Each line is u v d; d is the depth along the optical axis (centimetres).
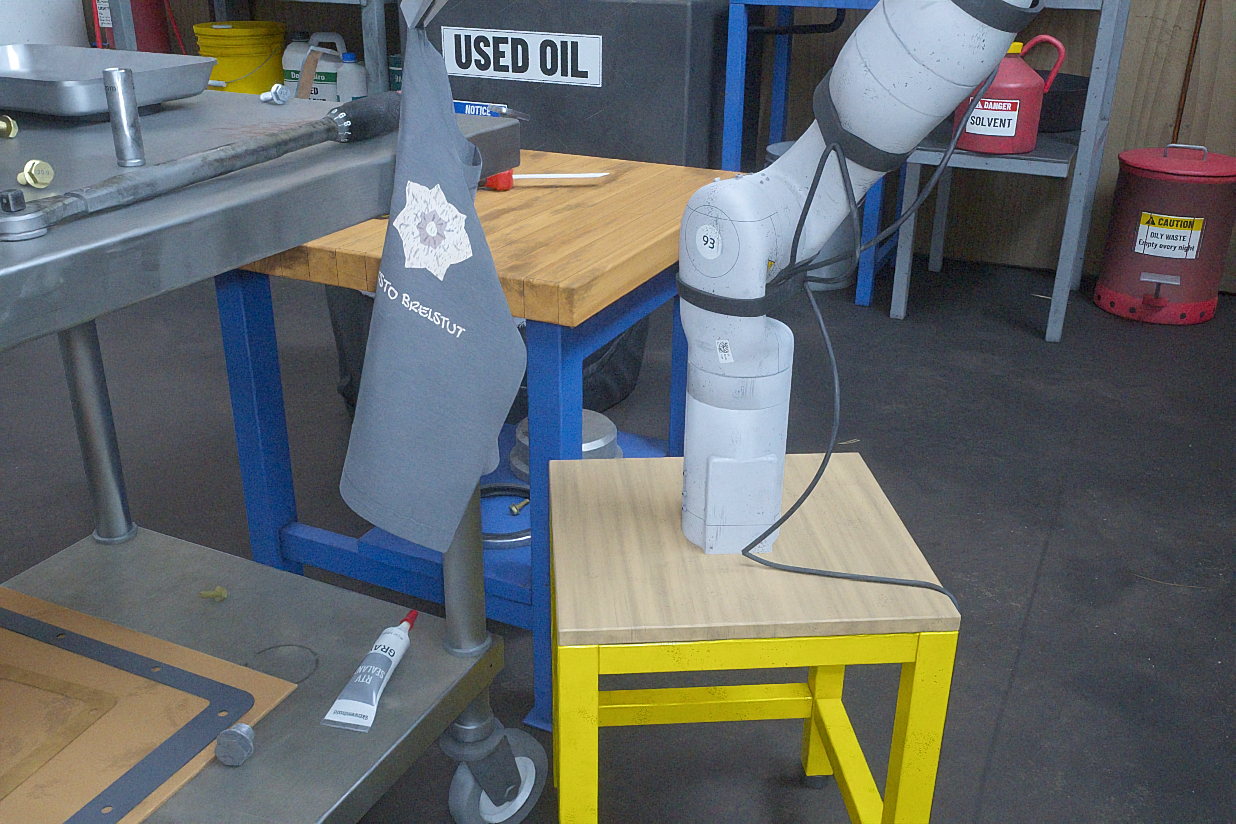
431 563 146.4
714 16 301.2
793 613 94.3
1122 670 159.4
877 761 141.8
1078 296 315.7
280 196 73.5
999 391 252.2
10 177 75.5
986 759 142.3
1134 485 211.2
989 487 209.9
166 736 103.7
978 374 261.4
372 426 88.2
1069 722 149.0
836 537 105.9
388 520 91.0
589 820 100.0
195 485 207.7
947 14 74.6
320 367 261.5
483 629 116.5
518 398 215.0
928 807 102.5
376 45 336.3
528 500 157.8
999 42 76.1
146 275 64.8
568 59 305.7
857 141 83.6
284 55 387.4
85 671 112.4
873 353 273.3
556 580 98.6
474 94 322.1
